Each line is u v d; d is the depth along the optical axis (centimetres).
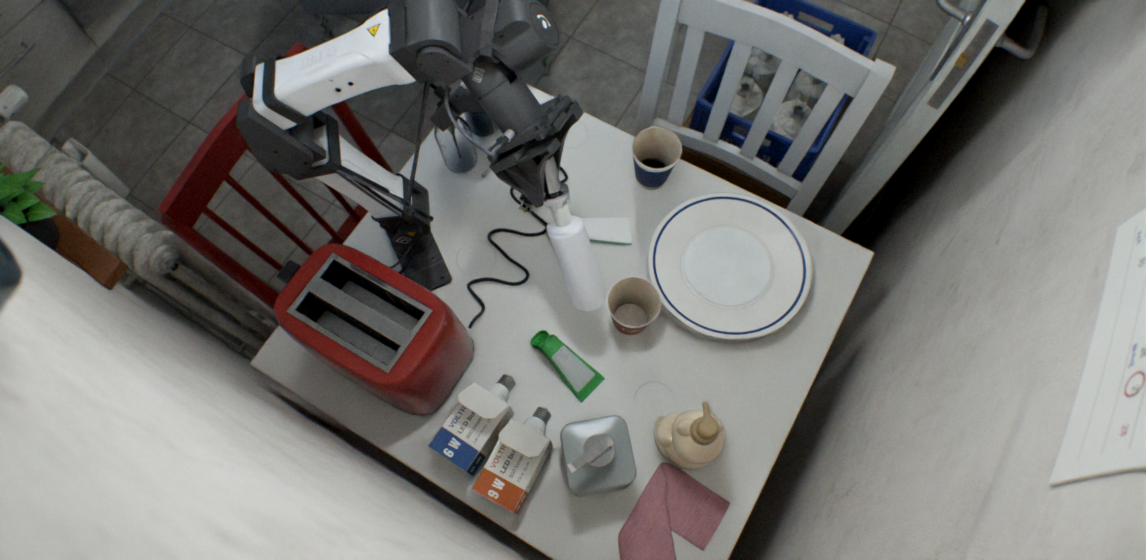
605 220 117.4
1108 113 65.2
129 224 122.4
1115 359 44.3
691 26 121.2
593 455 88.5
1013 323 67.8
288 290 95.1
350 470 72.2
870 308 136.0
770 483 138.5
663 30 123.1
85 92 220.8
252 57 76.3
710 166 171.0
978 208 100.1
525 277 114.6
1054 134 80.4
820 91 160.6
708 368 109.0
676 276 111.0
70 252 92.3
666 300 108.5
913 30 225.1
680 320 107.1
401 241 107.7
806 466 118.8
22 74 188.0
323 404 107.9
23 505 14.4
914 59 220.6
